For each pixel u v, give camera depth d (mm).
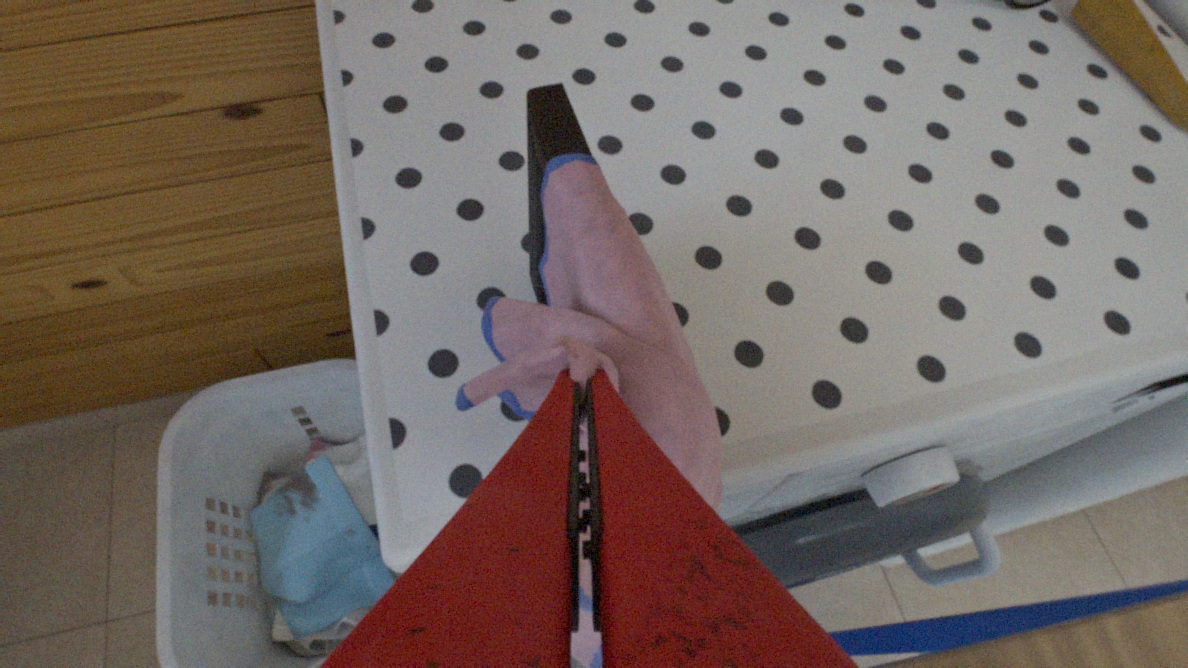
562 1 427
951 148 383
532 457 104
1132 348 327
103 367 986
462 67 394
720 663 56
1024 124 396
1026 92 410
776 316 324
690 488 92
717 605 64
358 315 315
